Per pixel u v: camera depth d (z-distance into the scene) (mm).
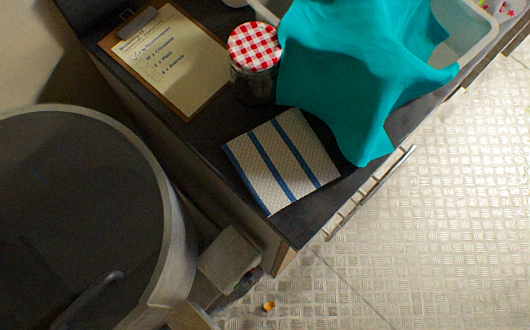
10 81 824
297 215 746
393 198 1731
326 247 1663
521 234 1693
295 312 1585
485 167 1780
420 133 1824
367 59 650
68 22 804
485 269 1647
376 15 688
